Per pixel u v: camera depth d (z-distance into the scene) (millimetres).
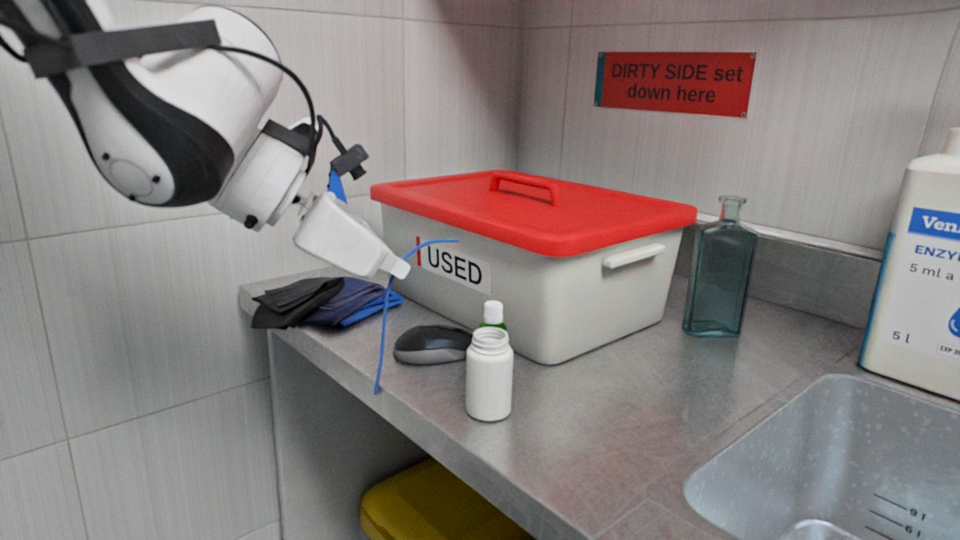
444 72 1169
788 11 881
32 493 888
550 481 538
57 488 908
